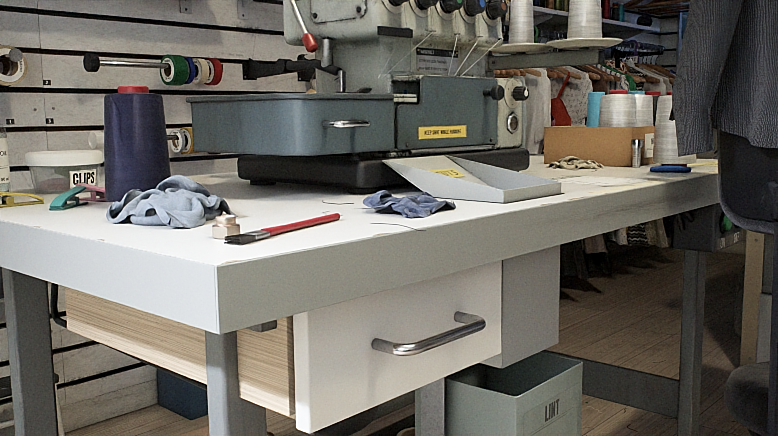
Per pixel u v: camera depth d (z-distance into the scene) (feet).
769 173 2.785
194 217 1.939
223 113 2.618
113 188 2.281
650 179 3.061
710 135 2.852
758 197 2.841
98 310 2.341
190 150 7.187
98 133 6.543
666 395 4.394
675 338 9.557
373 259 1.737
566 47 4.513
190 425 7.050
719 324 10.156
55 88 6.599
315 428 1.736
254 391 1.841
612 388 4.620
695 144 2.900
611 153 3.822
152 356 2.151
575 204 2.416
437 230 1.903
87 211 2.257
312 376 1.715
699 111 2.857
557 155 4.015
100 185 3.107
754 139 2.715
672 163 3.630
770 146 2.656
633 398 4.535
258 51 8.170
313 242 1.664
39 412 2.783
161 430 6.945
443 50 3.221
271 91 8.346
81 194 2.755
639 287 12.333
